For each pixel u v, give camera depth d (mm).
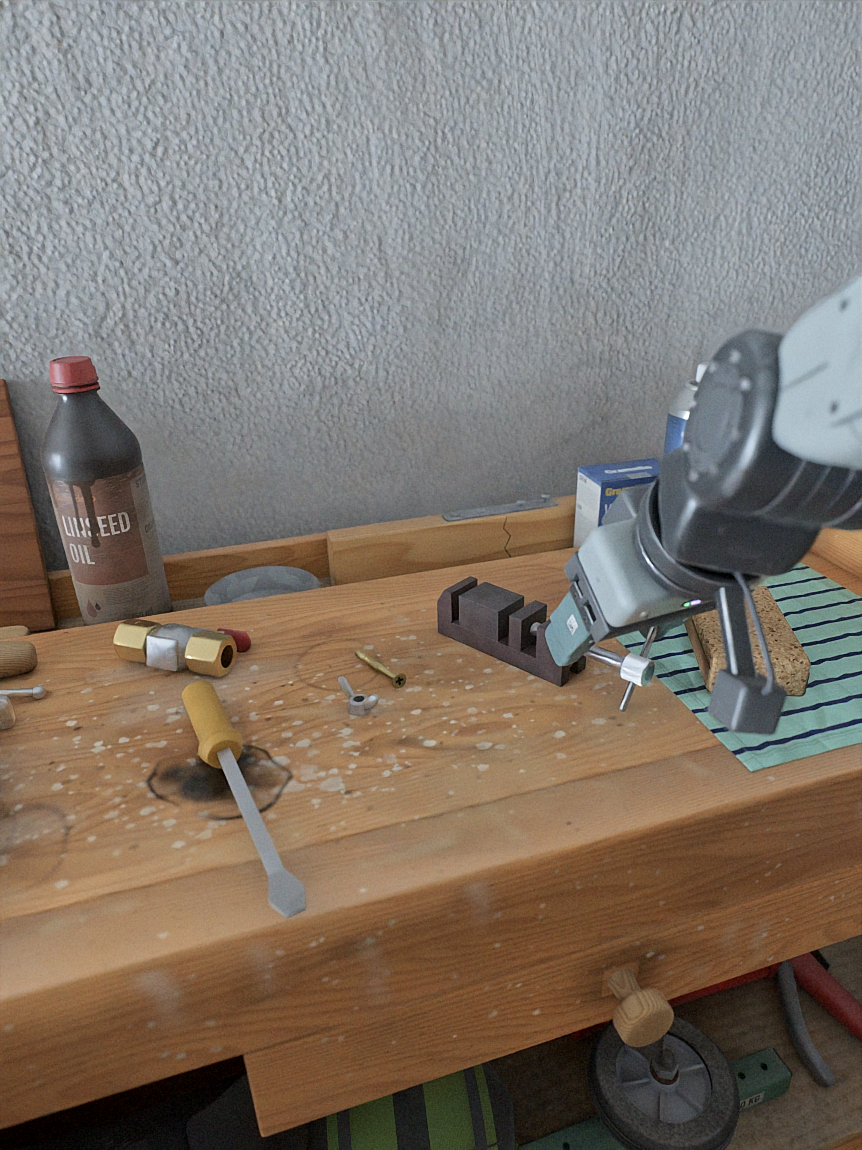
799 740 474
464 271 757
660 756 465
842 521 304
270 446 773
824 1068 725
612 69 720
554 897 417
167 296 687
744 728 350
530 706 514
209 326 710
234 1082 538
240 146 657
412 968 406
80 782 458
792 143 802
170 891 384
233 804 438
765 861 462
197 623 626
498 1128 621
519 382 823
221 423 751
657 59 729
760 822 444
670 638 585
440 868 392
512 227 754
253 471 779
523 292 785
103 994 349
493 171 727
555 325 809
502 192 737
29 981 341
